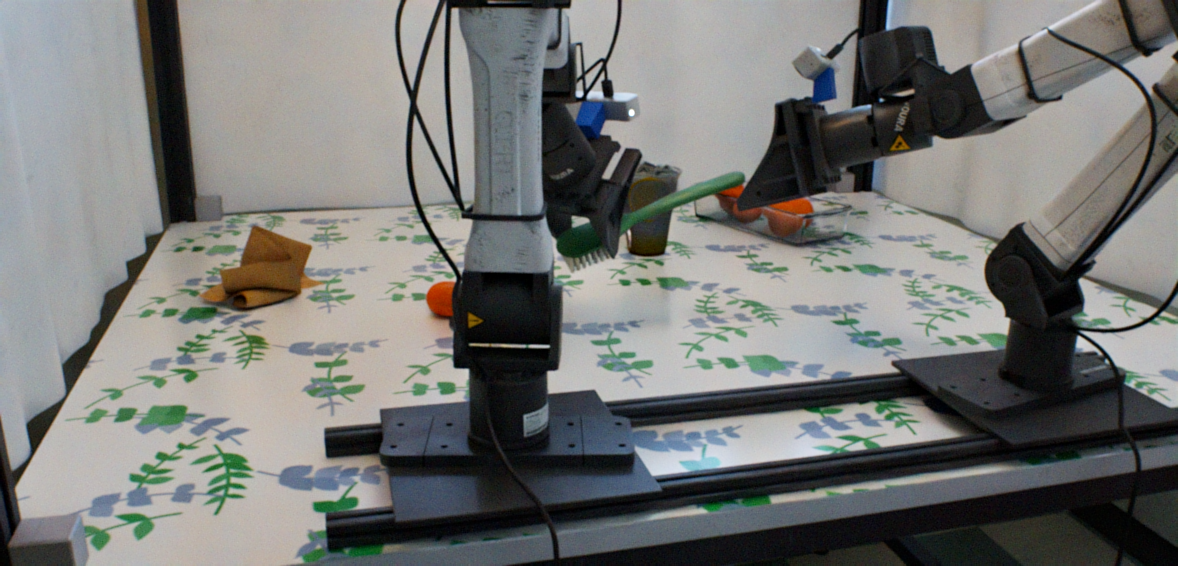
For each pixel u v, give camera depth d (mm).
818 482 788
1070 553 2153
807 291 1295
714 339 1118
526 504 710
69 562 637
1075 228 839
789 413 929
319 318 1166
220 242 1489
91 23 1190
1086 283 1347
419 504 707
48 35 1019
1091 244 806
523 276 762
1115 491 880
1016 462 834
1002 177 1560
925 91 944
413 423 813
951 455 816
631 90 1790
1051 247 853
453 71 1712
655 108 1817
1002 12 1518
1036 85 846
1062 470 840
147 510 739
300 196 1708
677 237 1556
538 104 730
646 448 856
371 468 813
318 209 1958
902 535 826
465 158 1765
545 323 754
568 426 813
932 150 1742
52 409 1495
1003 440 822
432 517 691
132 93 1446
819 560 2132
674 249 1487
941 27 1688
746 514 764
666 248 1492
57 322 1003
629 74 1781
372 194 1724
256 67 1622
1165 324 1184
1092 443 856
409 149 651
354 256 1425
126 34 1419
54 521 653
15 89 911
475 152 726
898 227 1643
